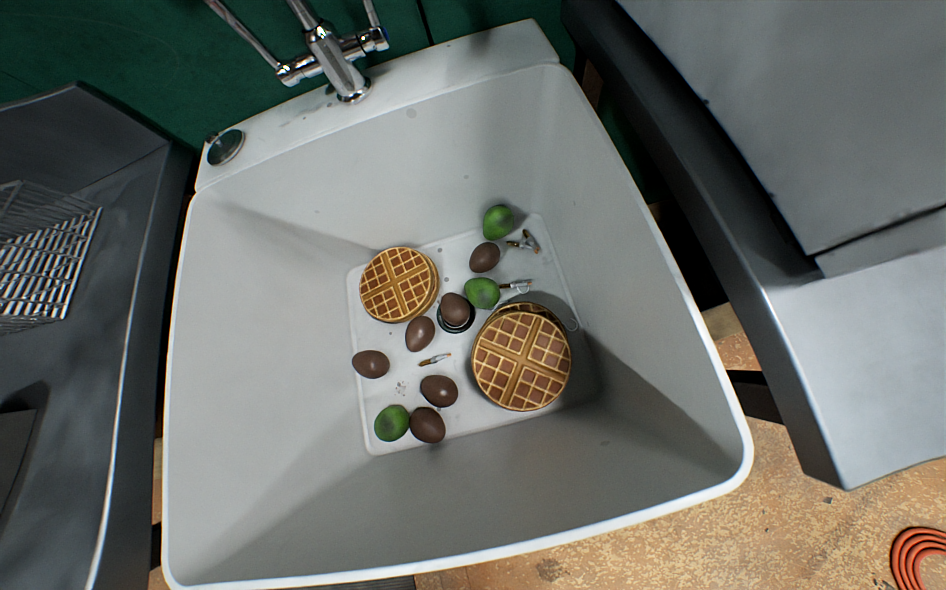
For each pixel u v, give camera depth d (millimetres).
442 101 304
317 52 248
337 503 304
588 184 313
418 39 318
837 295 168
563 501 205
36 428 219
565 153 352
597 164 277
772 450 837
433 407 497
